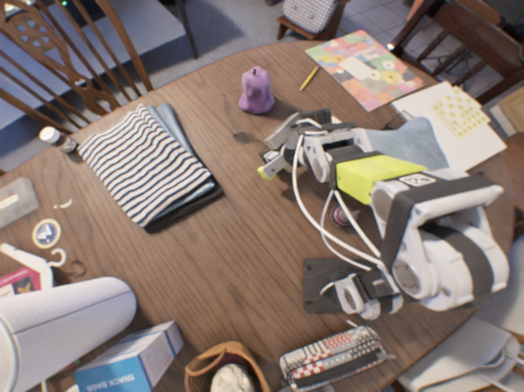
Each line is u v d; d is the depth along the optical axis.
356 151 0.314
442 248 0.165
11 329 0.216
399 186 0.183
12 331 0.215
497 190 0.154
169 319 0.461
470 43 0.678
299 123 0.398
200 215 0.524
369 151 0.296
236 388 0.345
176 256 0.499
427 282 0.166
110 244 0.508
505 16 0.942
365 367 0.362
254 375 0.424
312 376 0.355
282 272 0.486
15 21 0.474
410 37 0.828
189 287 0.480
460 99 0.588
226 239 0.508
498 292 0.897
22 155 1.423
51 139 0.504
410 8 1.769
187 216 0.524
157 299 0.473
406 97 0.593
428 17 0.742
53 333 0.258
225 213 0.524
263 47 0.665
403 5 1.781
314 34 1.424
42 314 0.263
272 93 0.585
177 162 0.529
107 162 0.533
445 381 0.496
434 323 0.444
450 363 0.474
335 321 0.454
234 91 0.618
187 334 0.452
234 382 0.352
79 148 0.559
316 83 0.622
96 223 0.523
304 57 0.651
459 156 0.541
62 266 0.495
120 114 0.608
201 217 0.523
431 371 0.482
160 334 0.384
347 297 0.355
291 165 0.449
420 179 0.201
